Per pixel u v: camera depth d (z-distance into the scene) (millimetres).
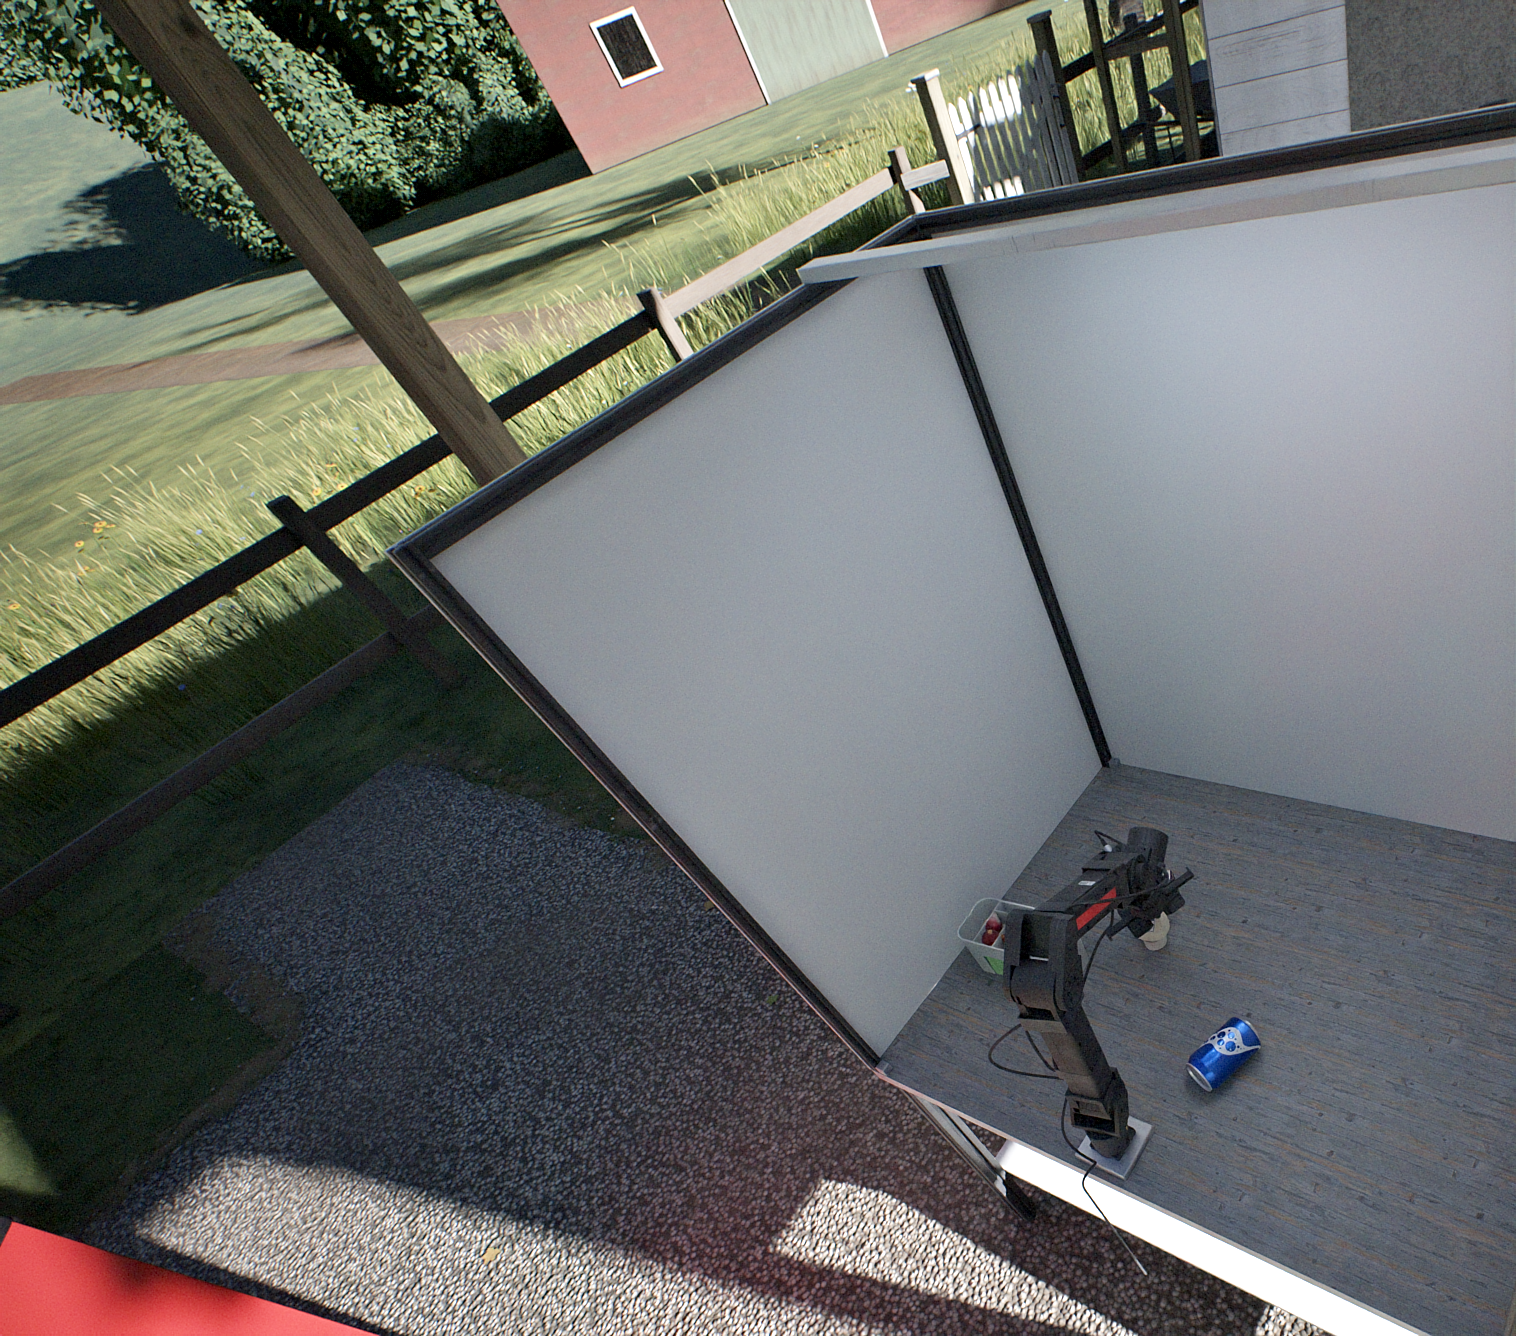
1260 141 3589
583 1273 2334
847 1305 2097
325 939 3652
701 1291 2216
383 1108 2925
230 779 4707
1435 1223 1185
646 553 1041
